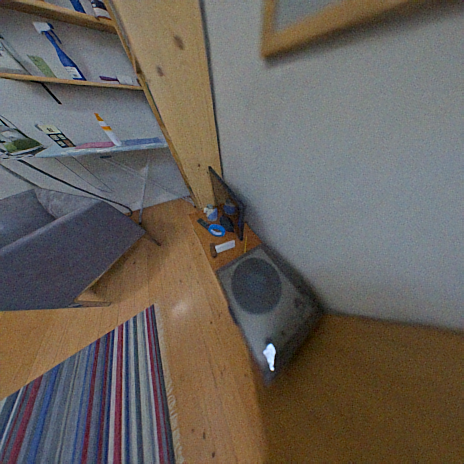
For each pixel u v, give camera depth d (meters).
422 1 0.119
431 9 0.122
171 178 1.671
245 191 0.670
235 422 0.574
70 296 0.664
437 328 0.222
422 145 0.158
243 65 0.338
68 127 0.950
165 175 1.600
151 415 0.578
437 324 0.220
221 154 0.737
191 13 0.359
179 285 1.004
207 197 0.913
